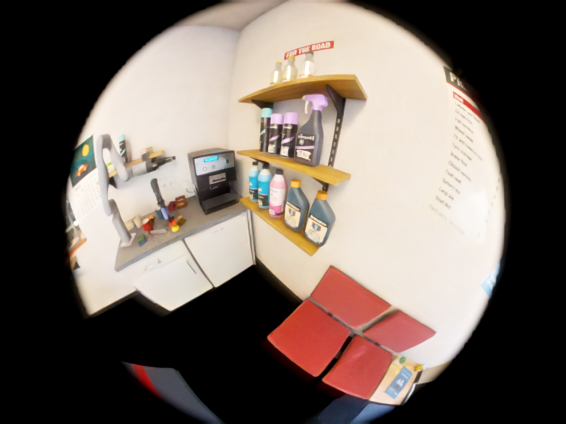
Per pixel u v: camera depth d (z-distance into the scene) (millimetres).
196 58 331
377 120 288
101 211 288
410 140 236
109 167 250
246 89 622
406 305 375
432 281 264
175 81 374
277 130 496
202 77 509
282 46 299
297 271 985
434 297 245
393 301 437
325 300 703
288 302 1178
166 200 850
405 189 312
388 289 453
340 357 467
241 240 1152
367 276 533
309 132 376
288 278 1151
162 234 601
